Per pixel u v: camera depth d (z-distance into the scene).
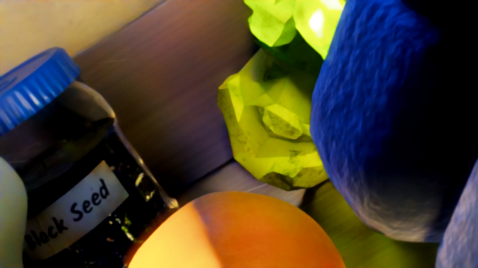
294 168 0.463
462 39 0.068
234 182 0.547
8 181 0.432
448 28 0.069
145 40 0.560
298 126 0.447
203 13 0.557
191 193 0.572
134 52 0.562
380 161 0.071
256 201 0.321
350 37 0.075
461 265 0.062
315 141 0.080
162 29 0.559
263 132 0.458
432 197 0.072
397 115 0.070
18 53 0.576
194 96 0.570
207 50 0.562
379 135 0.071
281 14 0.374
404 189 0.071
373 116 0.072
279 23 0.376
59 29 0.573
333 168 0.077
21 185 0.441
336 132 0.076
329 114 0.077
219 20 0.558
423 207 0.072
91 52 0.562
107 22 0.572
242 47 0.562
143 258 0.318
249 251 0.303
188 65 0.565
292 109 0.446
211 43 0.561
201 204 0.320
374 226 0.075
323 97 0.078
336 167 0.077
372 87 0.072
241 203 0.319
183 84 0.568
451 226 0.064
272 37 0.380
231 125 0.476
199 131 0.576
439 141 0.069
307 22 0.353
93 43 0.566
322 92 0.078
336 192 0.459
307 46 0.428
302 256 0.307
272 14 0.376
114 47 0.561
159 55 0.563
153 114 0.572
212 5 0.555
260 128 0.459
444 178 0.071
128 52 0.562
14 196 0.430
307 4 0.352
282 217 0.317
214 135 0.576
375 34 0.072
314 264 0.308
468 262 0.062
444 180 0.071
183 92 0.569
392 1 0.072
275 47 0.429
